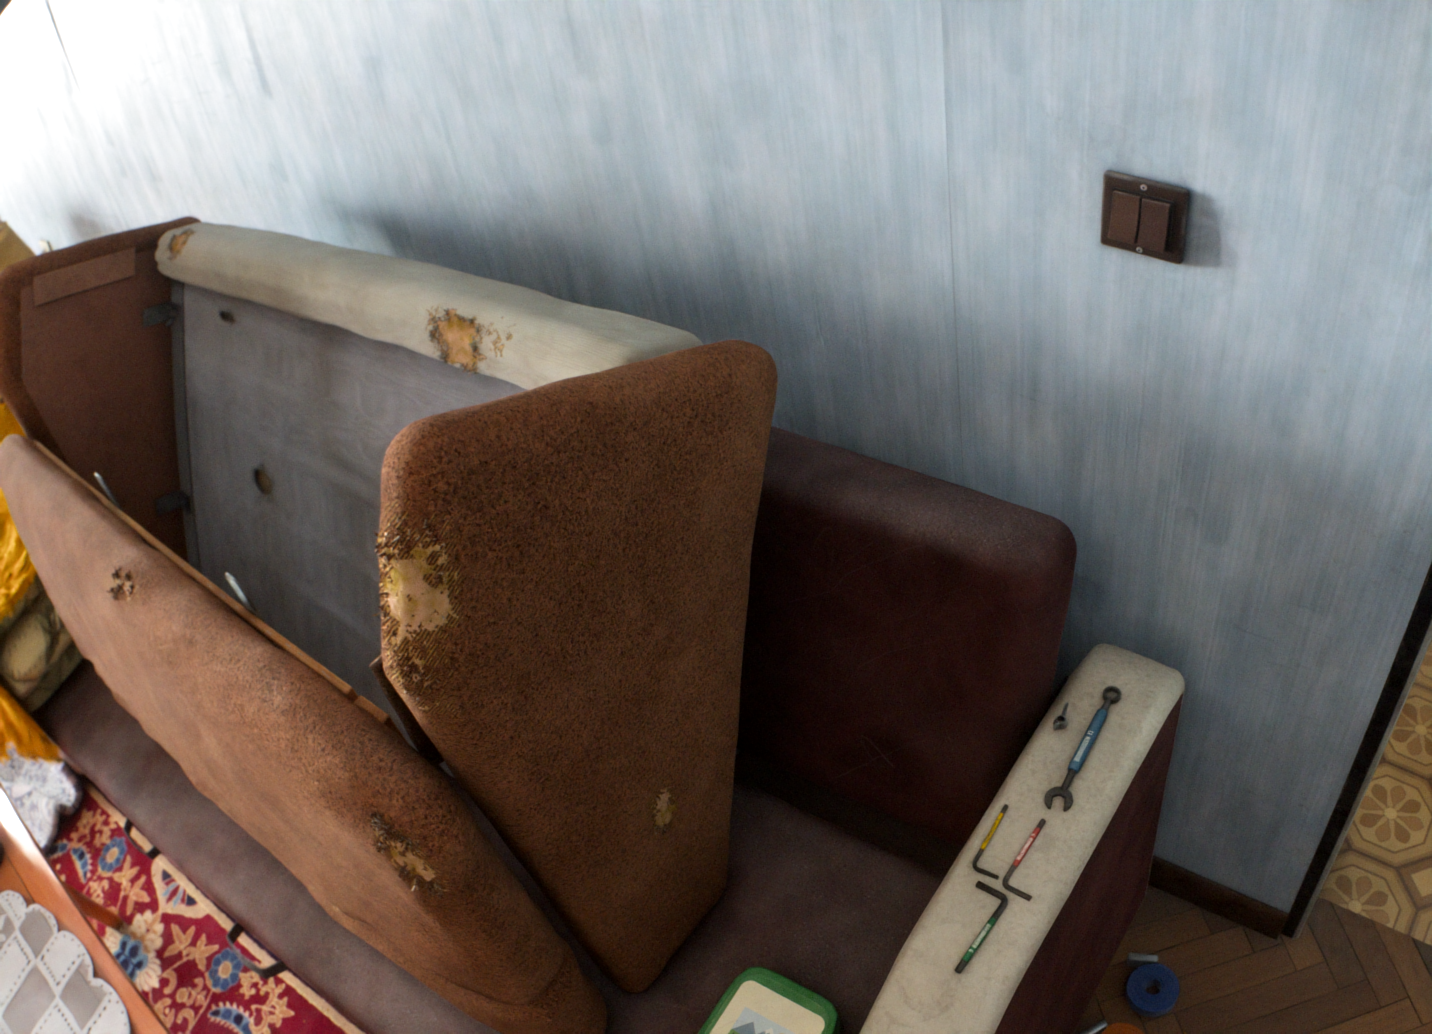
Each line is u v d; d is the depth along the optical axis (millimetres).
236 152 1338
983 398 1187
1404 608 1143
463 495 727
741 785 1497
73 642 1603
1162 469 1154
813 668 1319
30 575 1406
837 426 1330
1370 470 1025
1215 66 758
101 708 1583
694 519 981
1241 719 1423
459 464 714
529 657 860
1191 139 826
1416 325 874
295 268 1112
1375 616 1173
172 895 1802
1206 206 875
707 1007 1321
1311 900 1674
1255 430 1055
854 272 1113
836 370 1250
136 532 1045
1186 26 738
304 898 1388
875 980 1348
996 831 1181
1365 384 950
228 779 1040
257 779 960
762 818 1460
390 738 863
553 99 1051
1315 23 689
